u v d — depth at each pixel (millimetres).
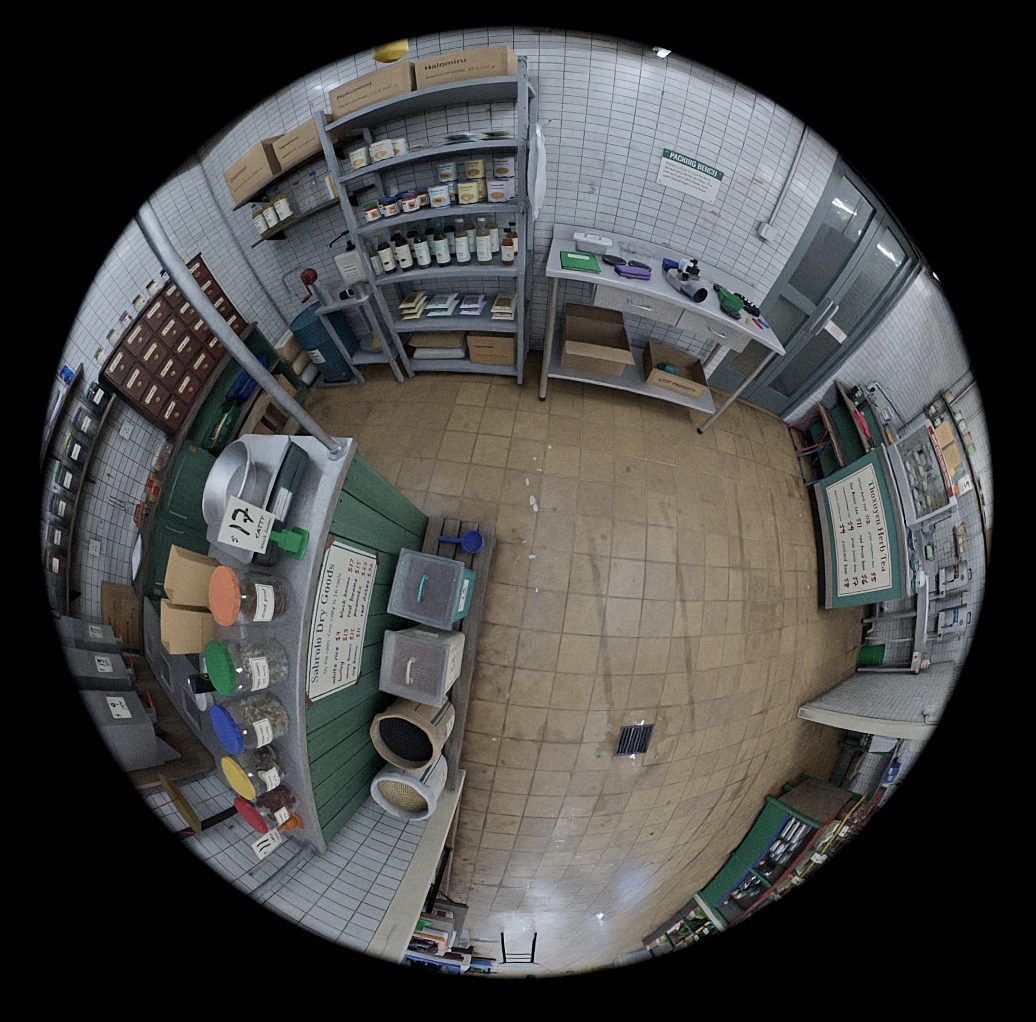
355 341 1567
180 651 235
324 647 489
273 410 1251
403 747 605
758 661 1037
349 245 851
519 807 823
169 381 498
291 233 698
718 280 856
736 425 1578
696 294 755
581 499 1387
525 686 1088
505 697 1064
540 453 1474
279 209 441
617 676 1091
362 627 673
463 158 513
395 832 383
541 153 347
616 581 1248
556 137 386
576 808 808
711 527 1328
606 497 1390
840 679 815
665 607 1195
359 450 1497
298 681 370
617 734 979
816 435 1425
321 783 327
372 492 692
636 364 1437
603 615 1195
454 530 1112
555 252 851
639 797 802
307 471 524
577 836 710
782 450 1524
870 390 727
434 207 625
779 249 488
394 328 1267
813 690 862
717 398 1657
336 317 1273
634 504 1377
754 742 824
